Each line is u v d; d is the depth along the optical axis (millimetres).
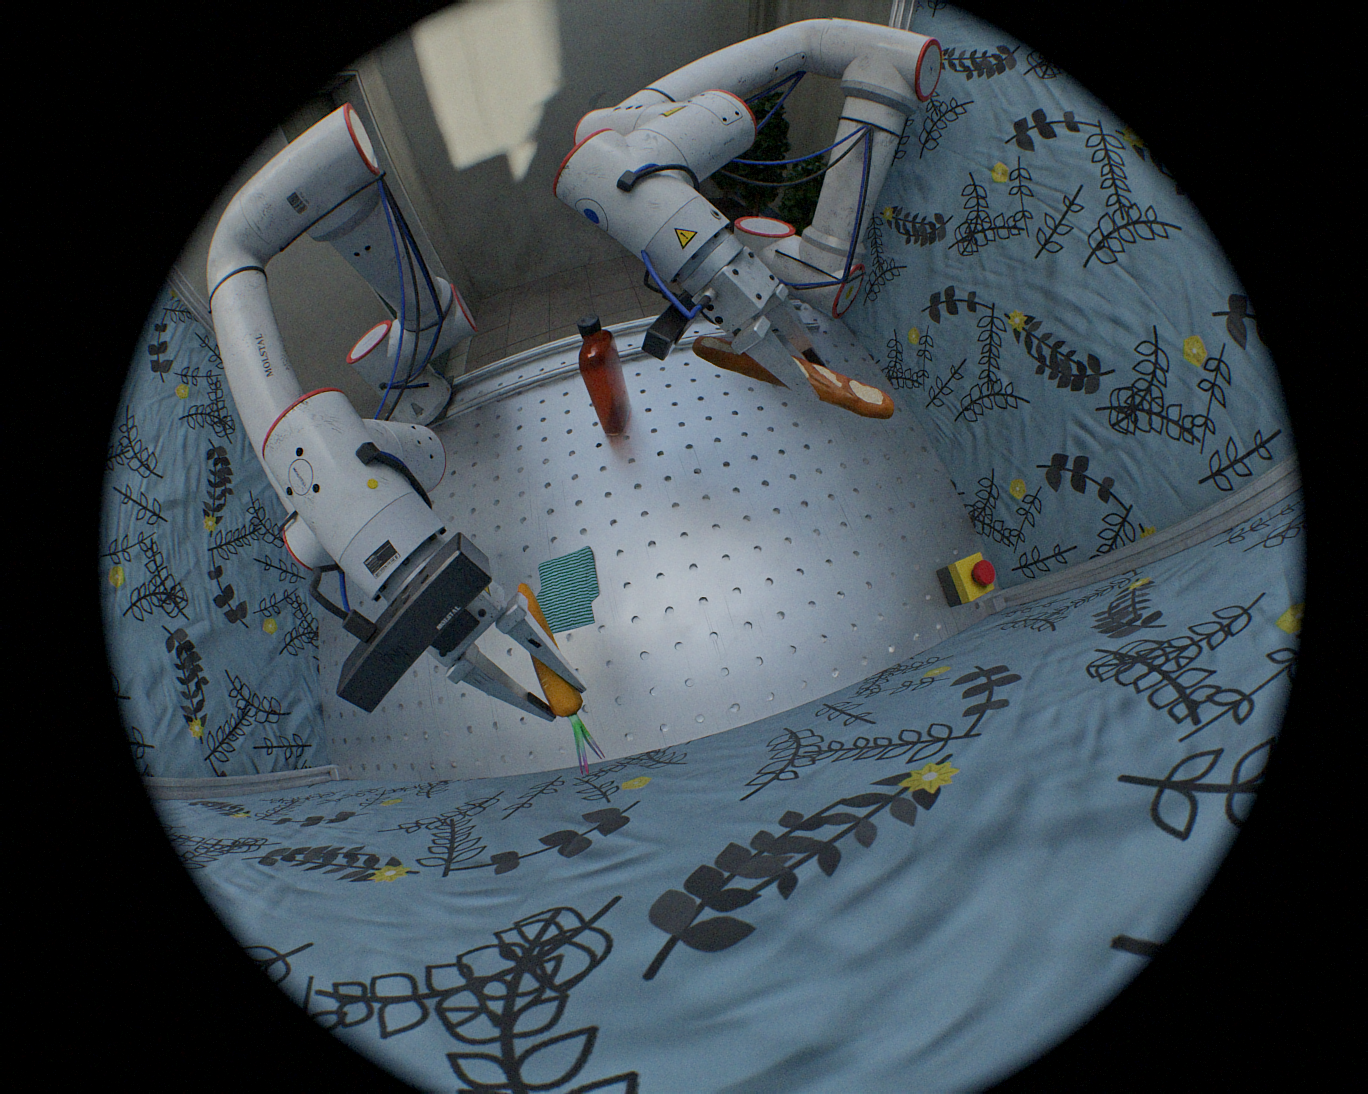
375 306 772
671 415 577
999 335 331
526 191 1264
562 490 528
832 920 70
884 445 566
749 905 91
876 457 556
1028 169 121
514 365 626
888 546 503
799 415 581
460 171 922
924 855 83
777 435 565
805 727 321
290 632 358
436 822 207
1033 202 153
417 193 825
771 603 474
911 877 75
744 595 477
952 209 275
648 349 284
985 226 246
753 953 64
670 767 316
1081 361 222
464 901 96
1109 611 176
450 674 203
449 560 138
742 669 445
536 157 1061
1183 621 75
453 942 62
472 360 1645
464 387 617
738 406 585
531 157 1048
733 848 139
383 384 425
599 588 478
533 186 1249
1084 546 297
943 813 102
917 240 375
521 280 1892
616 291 1819
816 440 564
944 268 361
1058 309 219
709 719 424
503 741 404
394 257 231
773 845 132
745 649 454
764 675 442
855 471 545
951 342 426
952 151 195
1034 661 198
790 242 431
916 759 163
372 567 149
